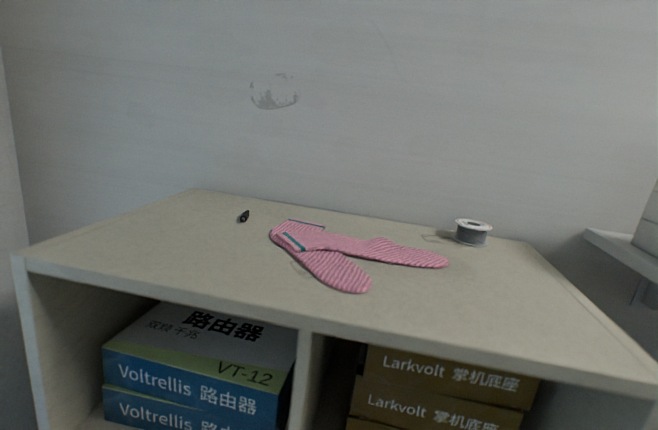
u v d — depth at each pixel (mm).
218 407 420
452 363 394
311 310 315
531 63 525
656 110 516
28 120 691
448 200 600
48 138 694
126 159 678
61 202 730
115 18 609
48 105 675
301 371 330
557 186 566
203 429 437
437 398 409
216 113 625
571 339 320
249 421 417
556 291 417
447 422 415
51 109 676
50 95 668
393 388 418
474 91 548
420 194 605
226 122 626
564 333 329
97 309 451
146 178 682
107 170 692
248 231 484
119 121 659
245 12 572
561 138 546
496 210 591
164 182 678
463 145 572
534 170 565
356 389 428
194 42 598
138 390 440
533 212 582
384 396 423
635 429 292
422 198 606
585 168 552
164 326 485
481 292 391
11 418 798
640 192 548
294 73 585
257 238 464
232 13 575
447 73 548
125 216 481
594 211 567
